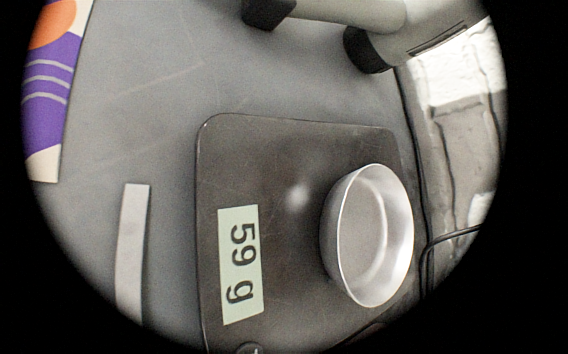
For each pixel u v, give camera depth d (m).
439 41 0.186
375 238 0.166
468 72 0.247
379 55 0.225
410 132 0.289
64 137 0.097
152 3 0.142
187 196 0.122
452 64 0.266
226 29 0.170
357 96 0.240
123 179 0.108
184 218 0.118
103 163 0.104
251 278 0.110
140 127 0.119
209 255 0.103
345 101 0.225
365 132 0.199
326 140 0.169
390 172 0.160
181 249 0.112
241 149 0.129
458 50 0.259
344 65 0.243
